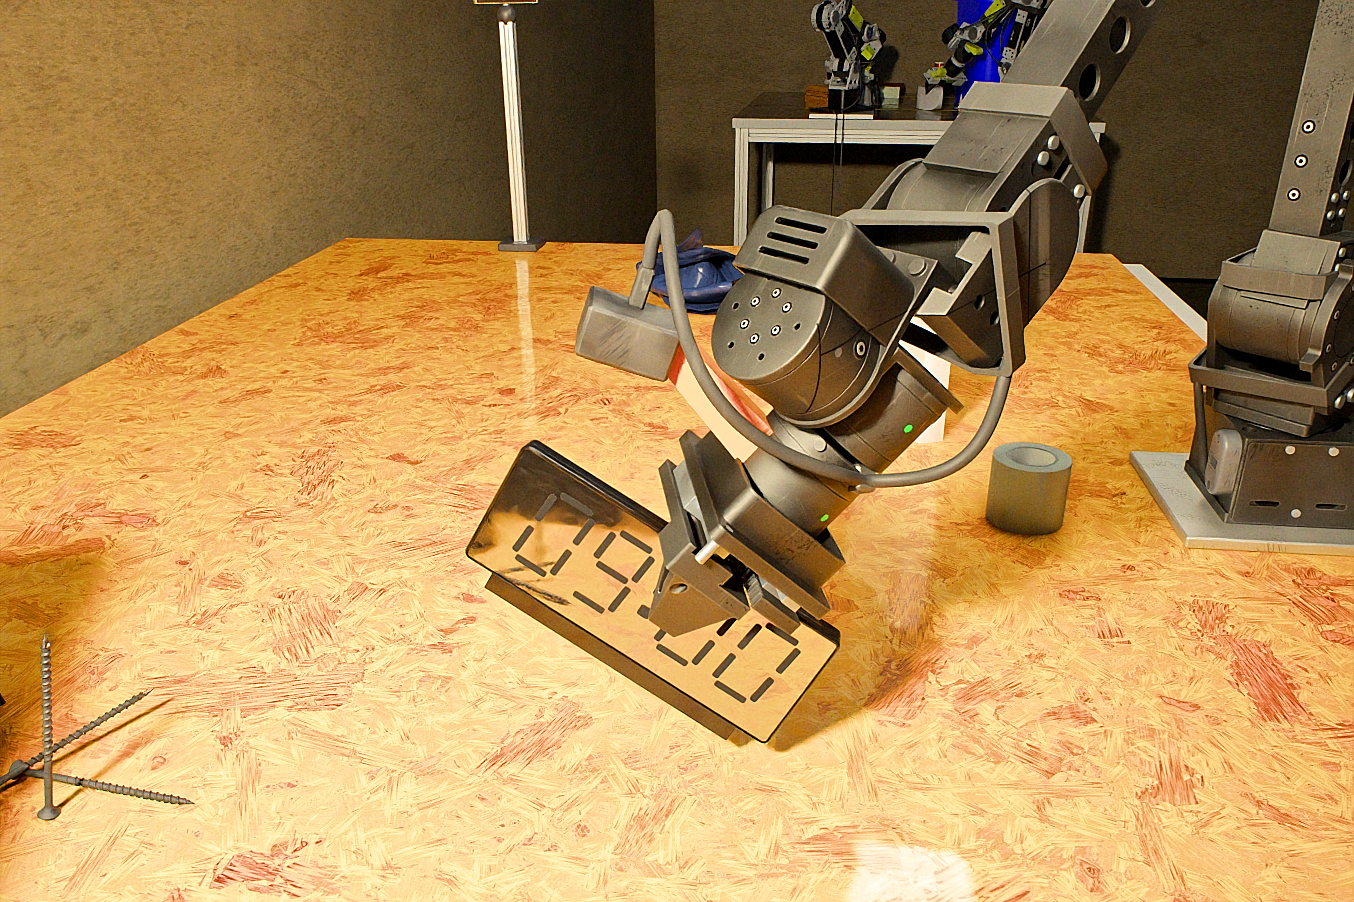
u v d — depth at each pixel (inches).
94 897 18.36
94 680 24.15
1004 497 30.13
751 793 20.59
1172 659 24.56
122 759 21.66
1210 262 188.87
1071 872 18.69
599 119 150.32
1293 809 20.07
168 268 55.94
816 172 193.15
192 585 27.99
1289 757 21.42
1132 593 27.24
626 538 20.14
